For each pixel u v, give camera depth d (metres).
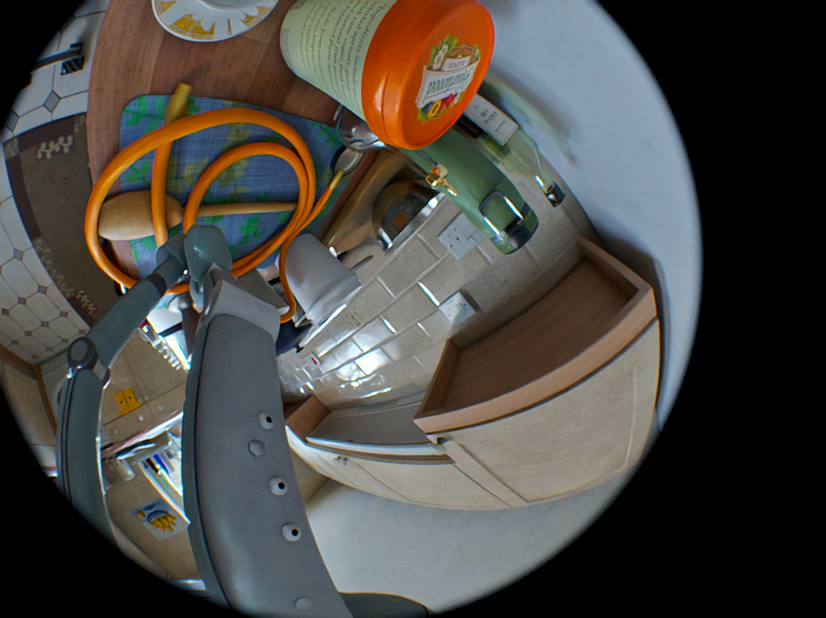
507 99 0.212
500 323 0.452
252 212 0.210
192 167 0.127
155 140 0.073
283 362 1.378
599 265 0.187
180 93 0.070
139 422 0.679
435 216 0.498
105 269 0.099
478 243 0.446
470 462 0.266
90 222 0.066
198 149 0.120
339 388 1.034
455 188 0.205
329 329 0.905
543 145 0.231
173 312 0.232
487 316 0.473
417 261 0.566
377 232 0.401
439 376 0.440
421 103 0.082
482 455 0.249
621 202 0.087
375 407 0.846
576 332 0.187
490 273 0.444
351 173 0.314
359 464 0.620
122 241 0.111
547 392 0.161
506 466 0.210
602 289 0.166
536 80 0.107
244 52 0.082
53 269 0.330
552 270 0.331
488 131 0.210
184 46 0.052
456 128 0.297
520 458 0.187
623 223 0.099
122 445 0.450
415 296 0.602
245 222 0.230
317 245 0.359
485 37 0.051
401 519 0.562
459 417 0.272
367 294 0.713
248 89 0.110
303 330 0.716
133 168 0.085
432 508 0.539
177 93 0.069
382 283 0.664
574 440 0.103
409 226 0.511
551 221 0.309
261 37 0.079
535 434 0.169
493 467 0.233
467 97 0.105
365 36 0.053
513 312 0.421
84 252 0.518
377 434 0.615
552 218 0.306
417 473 0.405
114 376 0.747
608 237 0.167
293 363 1.273
